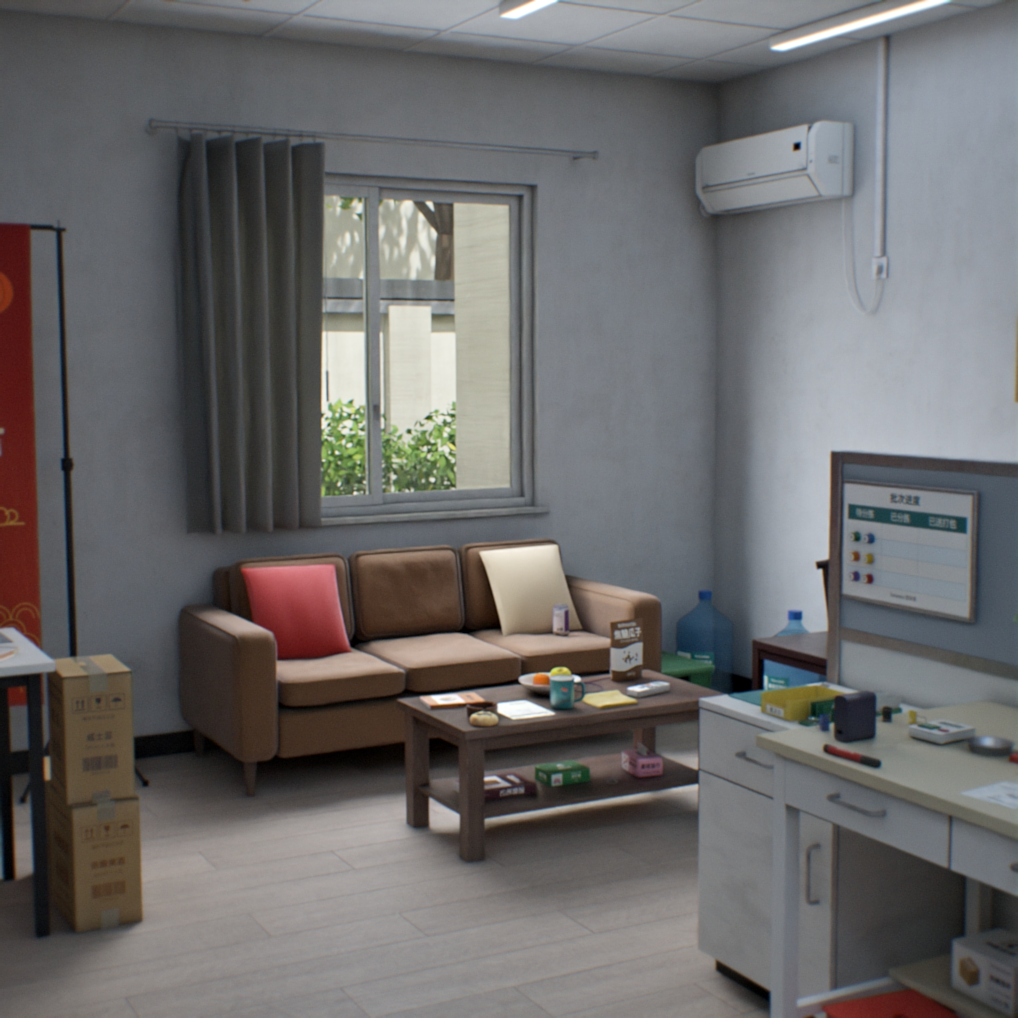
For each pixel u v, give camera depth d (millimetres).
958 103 5566
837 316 6217
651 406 6833
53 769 4189
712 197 6634
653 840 4802
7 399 5222
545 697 4978
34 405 5553
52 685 4129
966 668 3448
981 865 2578
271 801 5257
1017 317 5368
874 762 2814
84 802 4030
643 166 6706
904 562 3588
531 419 6600
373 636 5950
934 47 5658
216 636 5380
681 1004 3567
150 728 5861
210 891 4356
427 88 6185
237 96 5814
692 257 6870
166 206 5720
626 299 6722
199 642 5574
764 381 6666
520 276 6557
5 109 5418
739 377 6825
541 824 4976
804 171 6054
